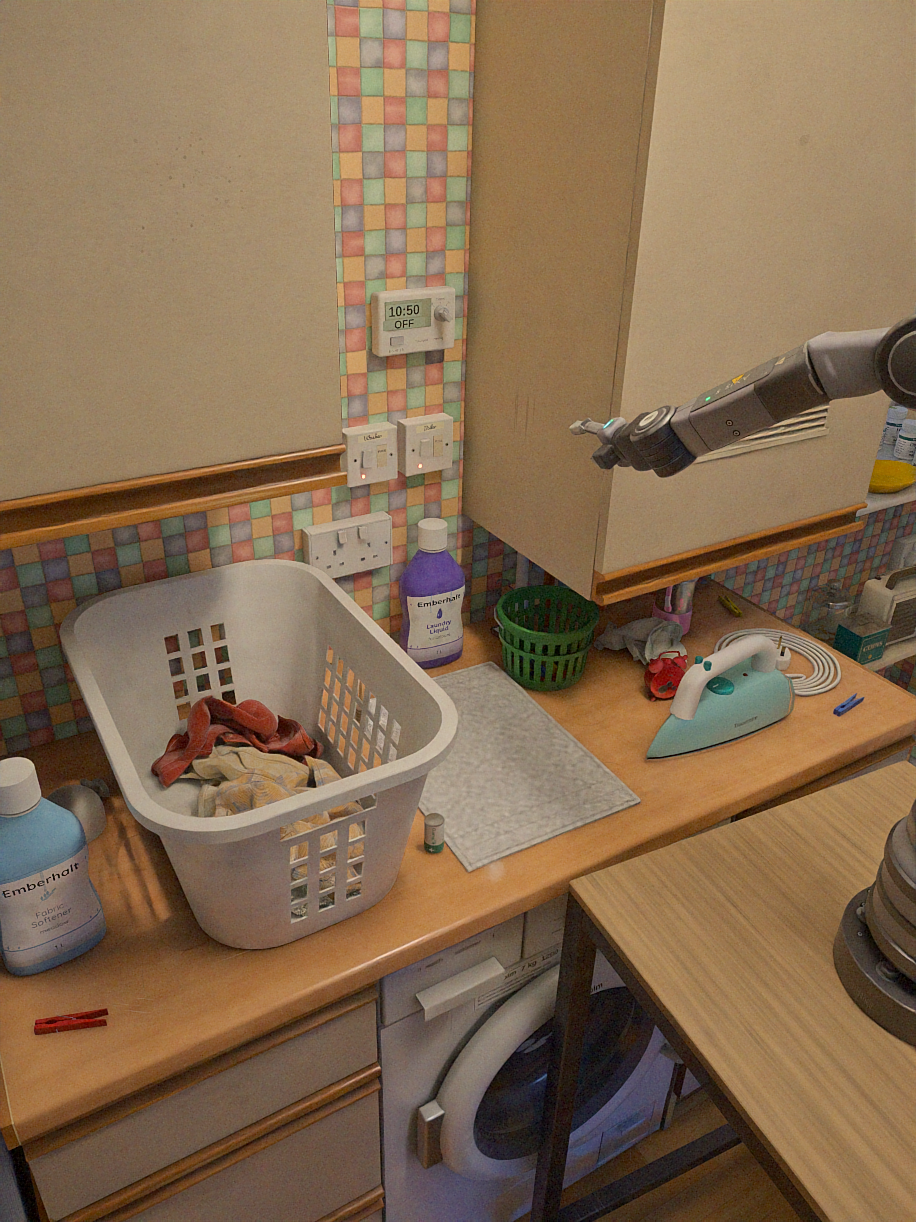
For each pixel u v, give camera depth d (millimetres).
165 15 797
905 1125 881
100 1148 990
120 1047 957
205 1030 977
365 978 1062
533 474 1384
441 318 1377
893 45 1151
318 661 1360
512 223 1284
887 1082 919
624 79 1041
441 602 1535
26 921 995
